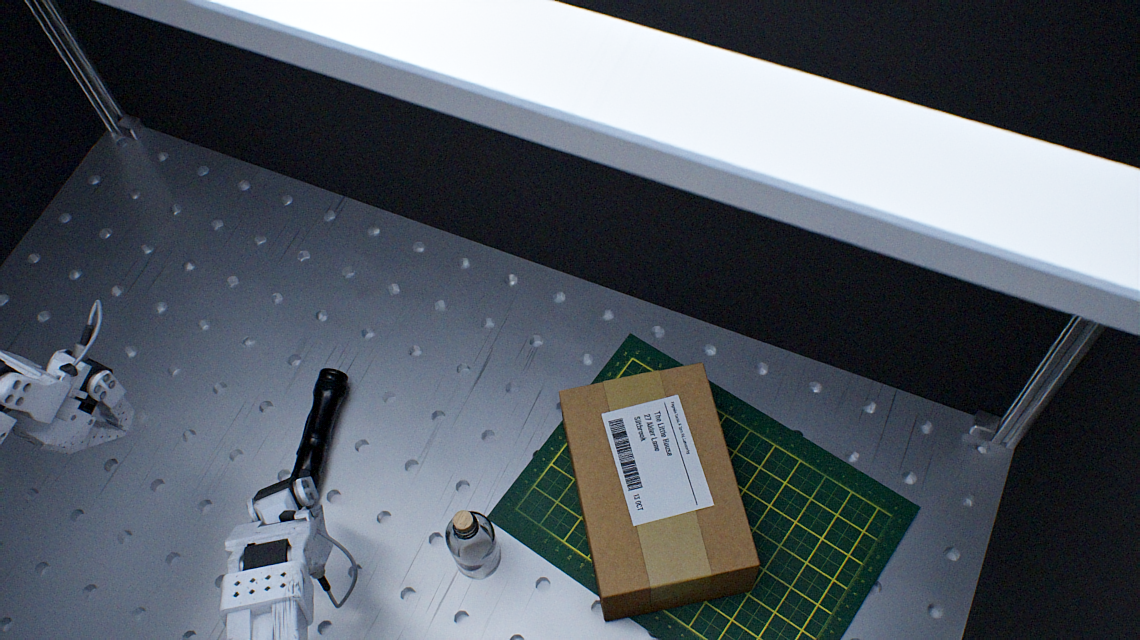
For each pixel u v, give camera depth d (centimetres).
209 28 31.5
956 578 92.8
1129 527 56.4
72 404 78.9
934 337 91.6
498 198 101.7
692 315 105.1
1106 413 69.6
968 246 25.9
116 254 112.1
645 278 102.9
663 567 86.4
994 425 97.1
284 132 107.8
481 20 29.7
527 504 97.3
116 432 86.3
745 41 72.0
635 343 104.3
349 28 29.8
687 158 27.5
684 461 90.4
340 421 102.2
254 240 112.2
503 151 94.7
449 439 100.8
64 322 108.6
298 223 112.8
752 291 97.2
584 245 102.4
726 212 88.8
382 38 29.6
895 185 26.6
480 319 106.6
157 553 97.0
